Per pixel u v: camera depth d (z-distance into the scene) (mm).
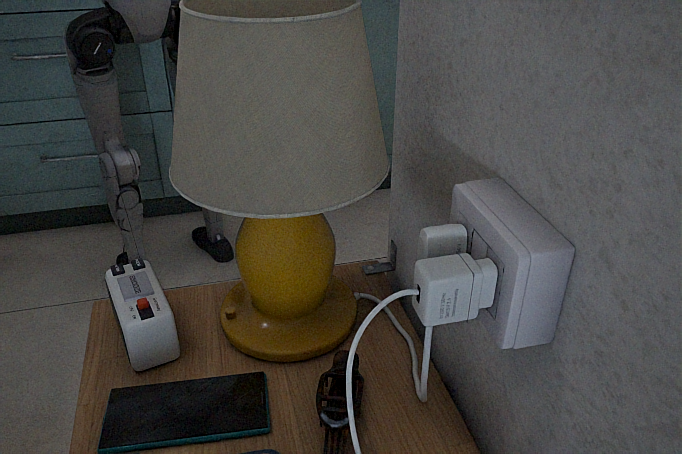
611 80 323
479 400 554
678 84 279
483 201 424
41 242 1846
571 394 401
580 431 397
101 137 1464
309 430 548
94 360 626
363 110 508
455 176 542
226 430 536
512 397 487
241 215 496
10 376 1367
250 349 620
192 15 463
